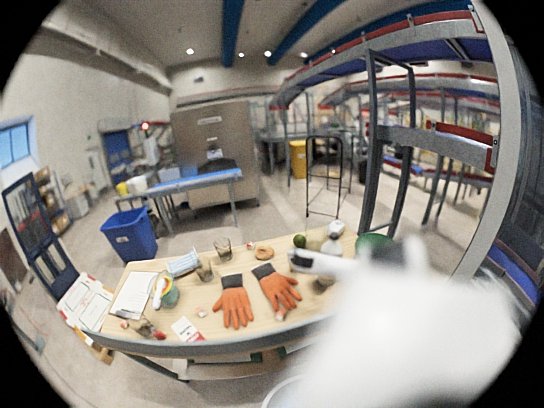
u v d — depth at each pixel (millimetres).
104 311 895
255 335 393
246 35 10417
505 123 159
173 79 13956
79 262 1728
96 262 1818
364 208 1457
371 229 1621
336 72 1820
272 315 558
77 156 3607
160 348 343
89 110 3955
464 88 885
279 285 657
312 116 4412
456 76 928
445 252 1496
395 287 95
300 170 4277
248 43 12079
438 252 1542
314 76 2103
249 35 10473
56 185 2345
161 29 6347
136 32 5357
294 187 3928
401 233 2054
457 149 586
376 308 85
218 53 13309
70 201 3052
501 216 243
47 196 1988
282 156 5896
